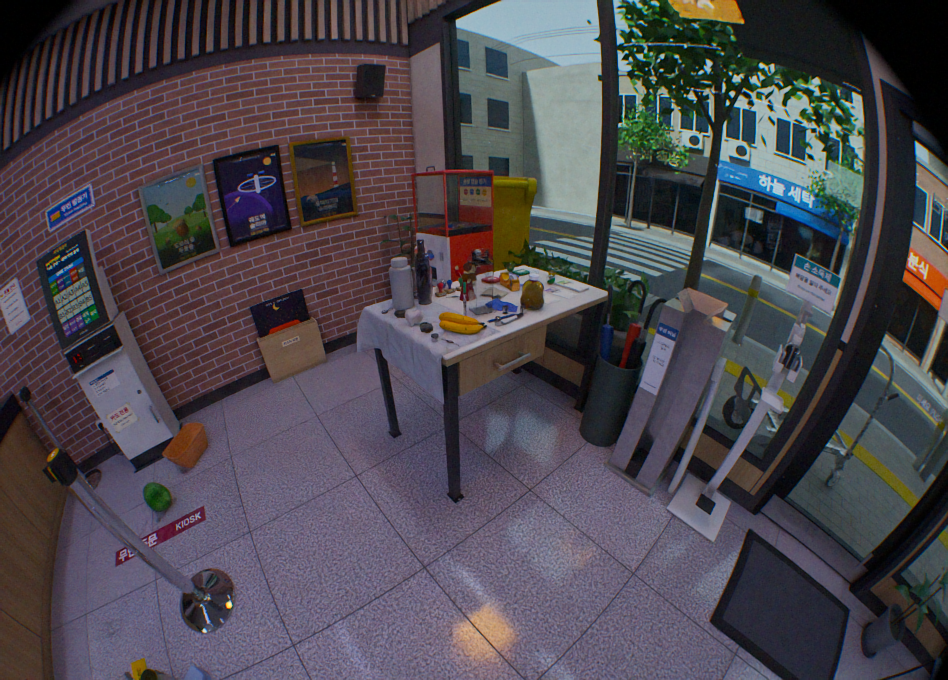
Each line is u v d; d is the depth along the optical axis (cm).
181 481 152.9
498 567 119.3
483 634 98.4
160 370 174.9
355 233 224.2
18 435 87.8
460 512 140.9
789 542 100.6
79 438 141.2
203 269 167.0
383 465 164.3
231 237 167.9
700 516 123.7
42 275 72.7
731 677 64.9
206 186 139.1
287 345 222.7
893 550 41.9
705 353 94.7
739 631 77.6
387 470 161.6
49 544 90.5
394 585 114.5
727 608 87.1
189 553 117.7
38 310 89.5
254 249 183.7
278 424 192.2
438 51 140.1
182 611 92.2
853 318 55.6
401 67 162.4
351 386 221.6
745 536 111.1
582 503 140.2
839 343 64.3
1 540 46.2
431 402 203.9
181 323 172.8
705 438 134.6
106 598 86.5
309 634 96.7
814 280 62.7
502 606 106.4
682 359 114.3
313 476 158.8
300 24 102.7
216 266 172.1
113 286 127.6
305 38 110.8
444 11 113.5
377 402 206.0
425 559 123.4
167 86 81.6
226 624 94.5
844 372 65.1
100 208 97.3
